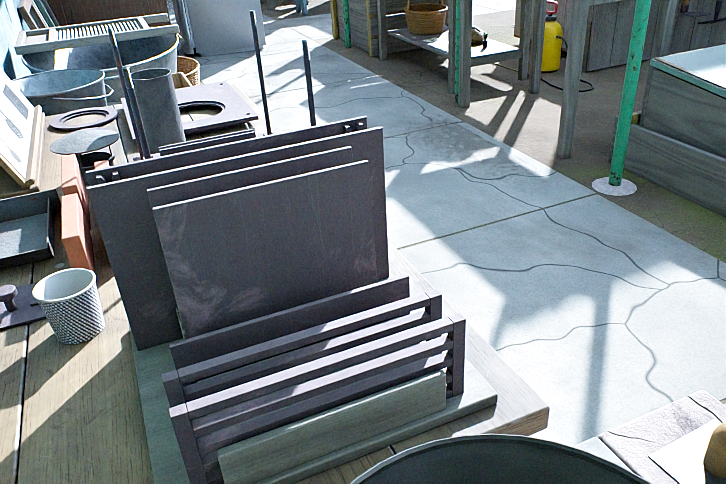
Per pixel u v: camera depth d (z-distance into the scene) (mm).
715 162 2212
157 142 1052
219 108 1337
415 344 538
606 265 2003
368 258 585
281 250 543
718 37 4220
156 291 593
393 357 490
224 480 456
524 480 395
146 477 494
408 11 4216
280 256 546
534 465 389
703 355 1611
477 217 2336
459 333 502
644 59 4036
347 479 482
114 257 561
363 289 546
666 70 2386
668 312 1774
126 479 494
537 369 1601
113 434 536
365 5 4553
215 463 457
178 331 623
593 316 1778
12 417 561
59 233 871
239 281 539
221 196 500
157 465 489
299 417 471
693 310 1775
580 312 1798
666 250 2060
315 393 467
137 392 580
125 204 543
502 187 2549
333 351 507
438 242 2192
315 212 541
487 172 2687
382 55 4483
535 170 2676
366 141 613
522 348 1676
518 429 530
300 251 552
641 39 2186
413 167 2780
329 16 6154
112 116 1305
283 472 476
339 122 636
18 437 542
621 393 1511
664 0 2629
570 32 2521
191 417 429
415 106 3533
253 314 559
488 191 2524
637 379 1549
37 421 555
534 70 3543
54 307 620
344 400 483
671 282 1901
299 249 550
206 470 457
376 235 670
